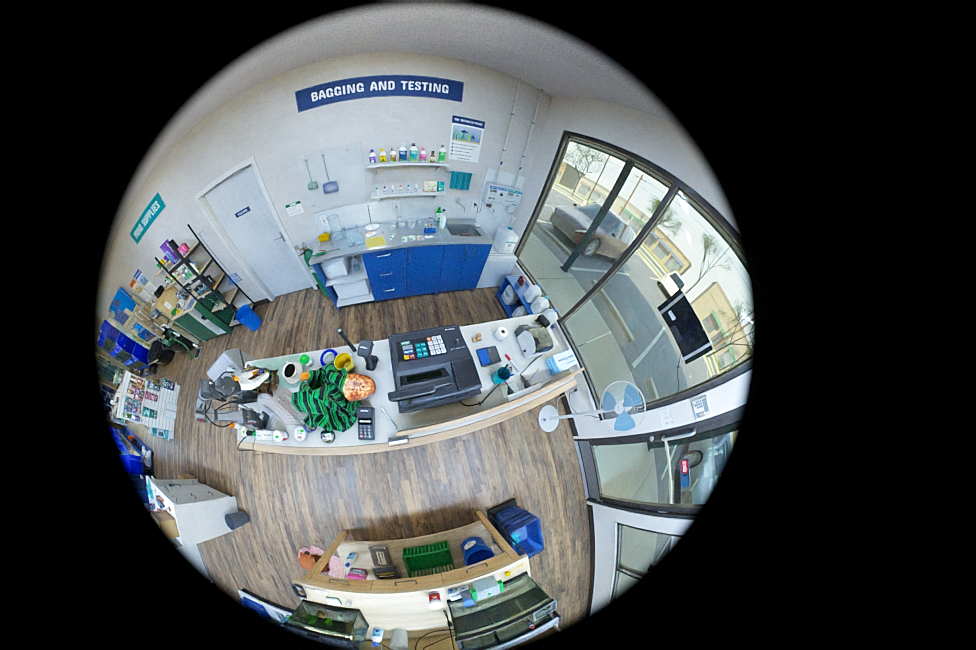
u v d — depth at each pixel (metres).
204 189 0.515
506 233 1.882
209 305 1.428
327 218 1.532
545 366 0.953
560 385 0.884
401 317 2.175
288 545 0.598
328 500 1.039
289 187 1.071
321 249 1.507
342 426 0.722
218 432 1.087
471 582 0.287
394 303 2.288
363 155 1.070
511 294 2.120
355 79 0.400
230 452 1.014
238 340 1.836
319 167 1.023
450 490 1.199
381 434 0.739
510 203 1.688
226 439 1.082
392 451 1.387
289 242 1.588
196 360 1.512
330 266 1.678
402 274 1.894
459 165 1.317
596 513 0.693
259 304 2.206
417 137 1.012
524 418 1.566
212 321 1.489
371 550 0.681
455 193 1.616
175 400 0.968
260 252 1.573
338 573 0.528
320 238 1.600
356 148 0.982
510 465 1.309
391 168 1.255
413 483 1.231
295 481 1.076
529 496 1.099
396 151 1.108
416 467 1.317
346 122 0.742
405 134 0.970
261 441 0.613
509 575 0.276
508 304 2.283
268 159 0.730
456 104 0.729
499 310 2.316
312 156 0.903
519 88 0.472
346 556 0.618
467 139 1.057
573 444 1.349
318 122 0.653
